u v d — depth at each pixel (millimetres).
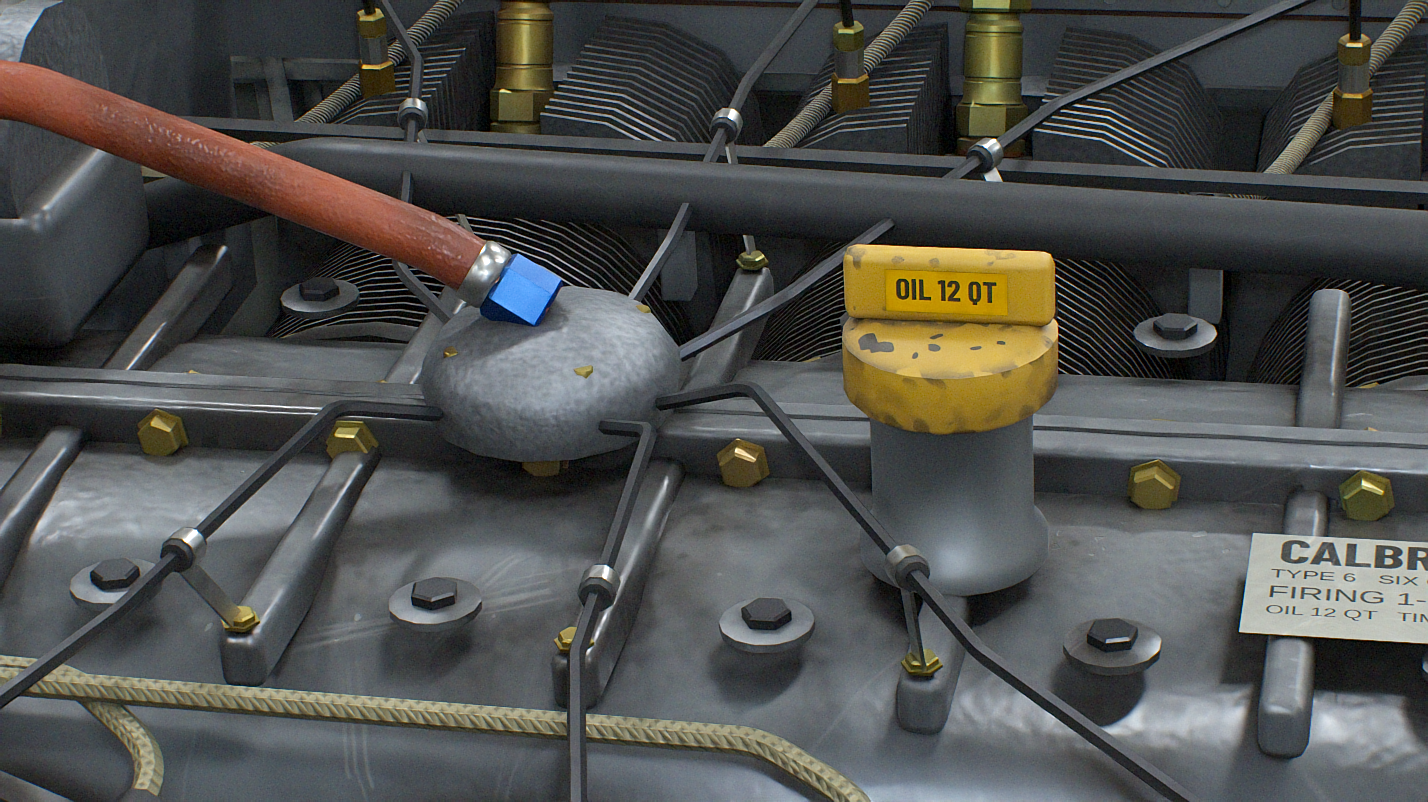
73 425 979
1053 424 932
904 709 839
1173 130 1212
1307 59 1266
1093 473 920
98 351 1039
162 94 1287
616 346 933
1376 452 908
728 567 904
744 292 1037
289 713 825
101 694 834
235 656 872
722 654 883
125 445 977
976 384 842
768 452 937
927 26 1277
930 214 996
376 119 1229
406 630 901
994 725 862
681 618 893
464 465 956
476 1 1324
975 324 858
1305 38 1263
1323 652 861
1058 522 911
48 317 1017
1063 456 920
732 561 906
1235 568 888
